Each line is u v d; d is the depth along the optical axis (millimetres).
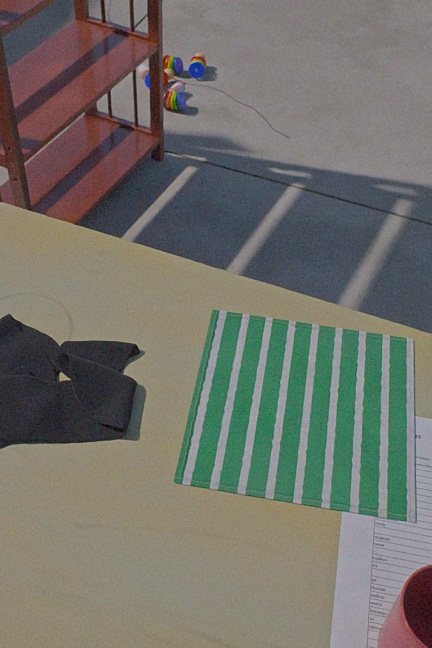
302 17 3083
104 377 868
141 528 766
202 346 927
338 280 2087
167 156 2434
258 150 2472
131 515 775
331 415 863
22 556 742
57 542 753
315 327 951
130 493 791
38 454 818
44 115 1873
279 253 2151
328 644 696
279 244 2176
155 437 838
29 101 1911
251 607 716
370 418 862
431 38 3004
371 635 702
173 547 753
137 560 743
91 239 1047
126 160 2272
